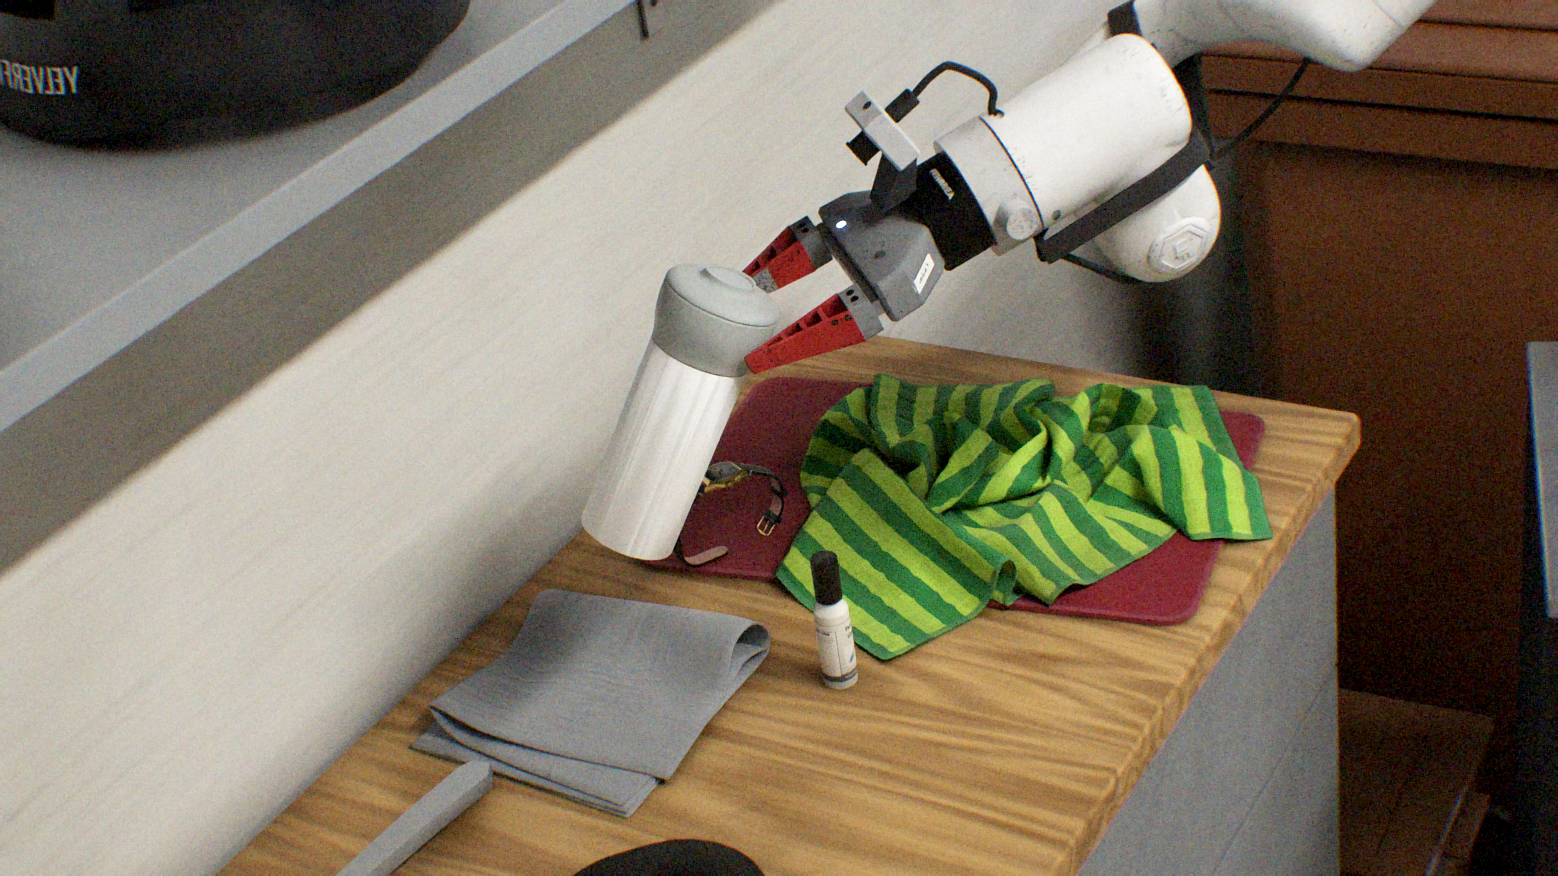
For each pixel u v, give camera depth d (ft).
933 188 4.362
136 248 3.127
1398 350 7.280
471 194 5.082
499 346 5.254
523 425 5.380
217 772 4.691
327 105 3.473
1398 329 7.239
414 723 5.036
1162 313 8.650
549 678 5.081
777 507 5.438
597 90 5.414
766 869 4.492
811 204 6.333
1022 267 7.545
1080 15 7.612
